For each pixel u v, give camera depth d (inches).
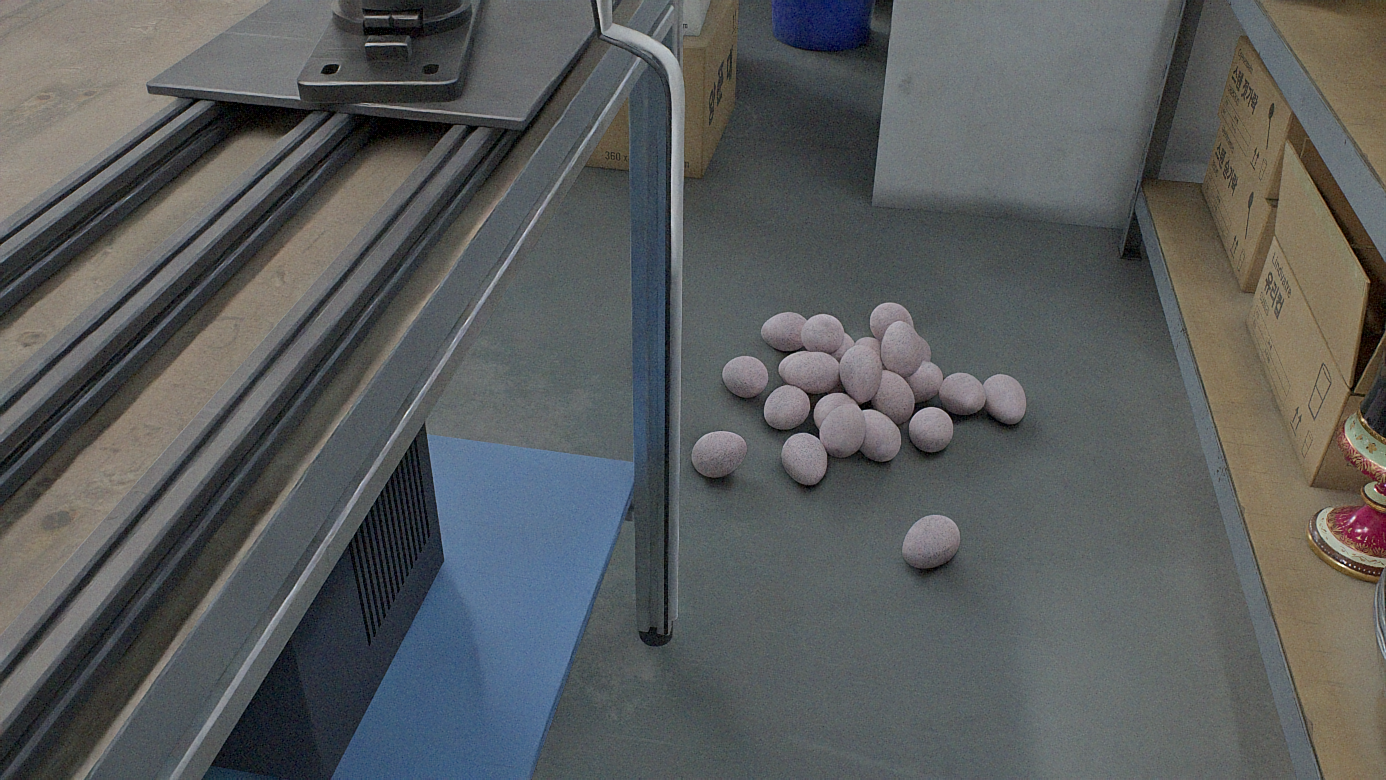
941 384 67.55
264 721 34.98
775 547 58.54
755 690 51.30
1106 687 51.82
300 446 15.68
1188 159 82.65
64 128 23.63
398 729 38.12
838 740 49.26
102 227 20.08
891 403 65.43
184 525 13.54
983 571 57.48
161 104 24.69
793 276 79.86
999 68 81.21
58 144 23.03
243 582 14.07
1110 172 84.07
